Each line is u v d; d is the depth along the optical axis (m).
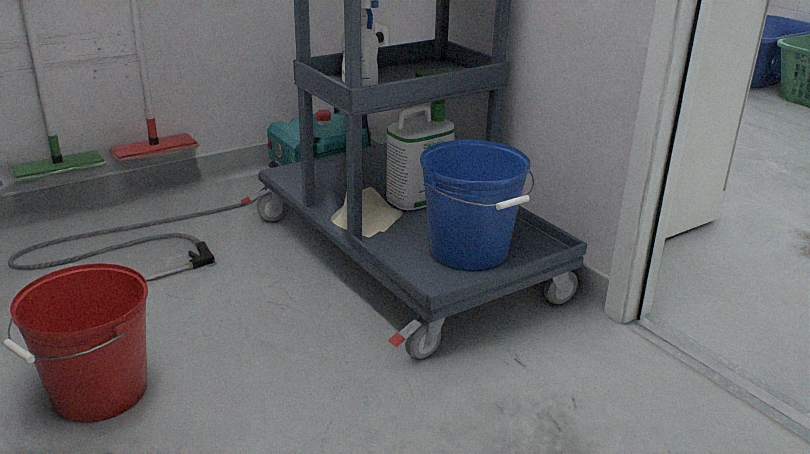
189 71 2.553
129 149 2.475
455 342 1.911
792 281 2.205
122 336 1.543
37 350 1.529
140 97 2.496
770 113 3.546
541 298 2.100
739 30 2.177
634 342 1.925
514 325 1.982
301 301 2.064
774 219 2.561
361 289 2.124
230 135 2.728
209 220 2.478
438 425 1.643
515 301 2.084
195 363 1.817
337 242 2.055
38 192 2.432
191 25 2.496
